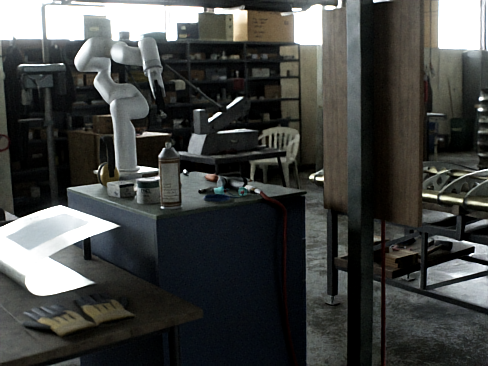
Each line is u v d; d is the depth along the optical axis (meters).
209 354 2.063
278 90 9.810
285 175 7.757
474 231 3.180
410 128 1.829
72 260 2.181
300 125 9.842
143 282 1.916
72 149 7.507
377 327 3.605
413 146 1.828
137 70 8.287
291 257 2.228
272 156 5.312
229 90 9.612
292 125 10.469
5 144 6.536
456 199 3.102
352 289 2.014
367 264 1.990
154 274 1.939
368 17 1.871
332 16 2.027
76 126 8.246
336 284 3.987
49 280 1.946
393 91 1.863
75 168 7.497
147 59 2.555
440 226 3.293
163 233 1.910
